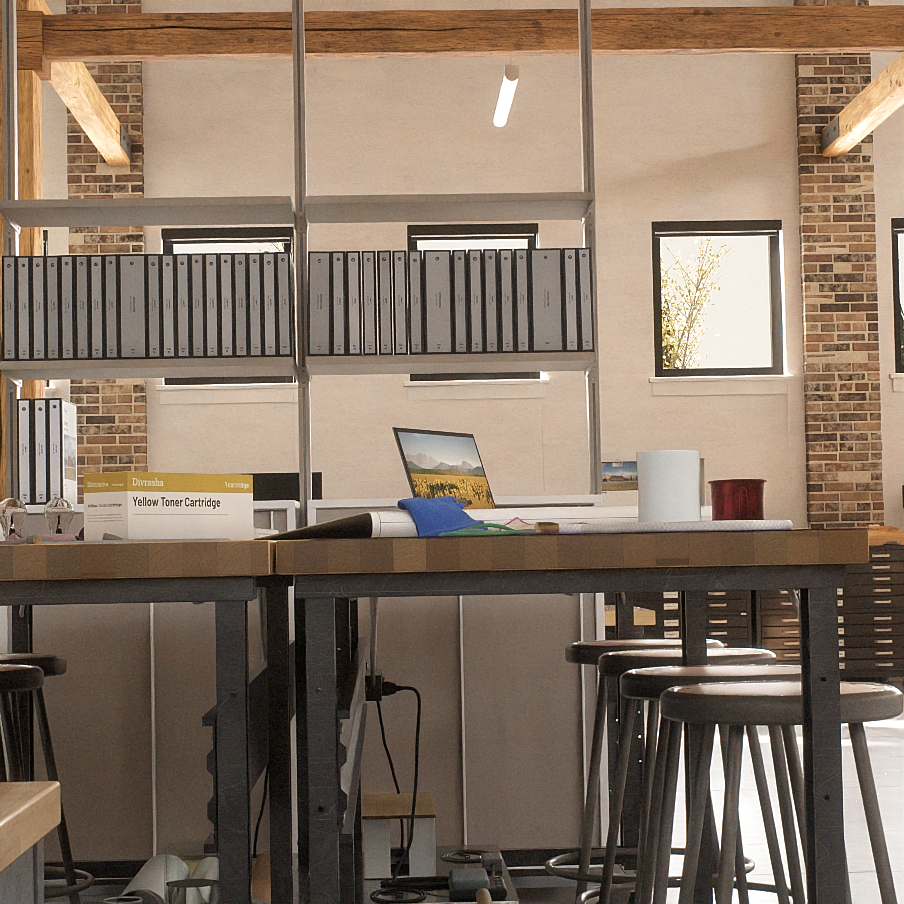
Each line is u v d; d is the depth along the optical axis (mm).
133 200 5913
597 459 6196
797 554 2725
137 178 14590
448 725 5828
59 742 5792
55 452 5857
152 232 14678
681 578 2754
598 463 6195
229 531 3411
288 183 14725
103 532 3253
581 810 5848
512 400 14702
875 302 14720
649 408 14730
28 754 4919
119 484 3236
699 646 3900
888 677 14681
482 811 5840
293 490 10098
